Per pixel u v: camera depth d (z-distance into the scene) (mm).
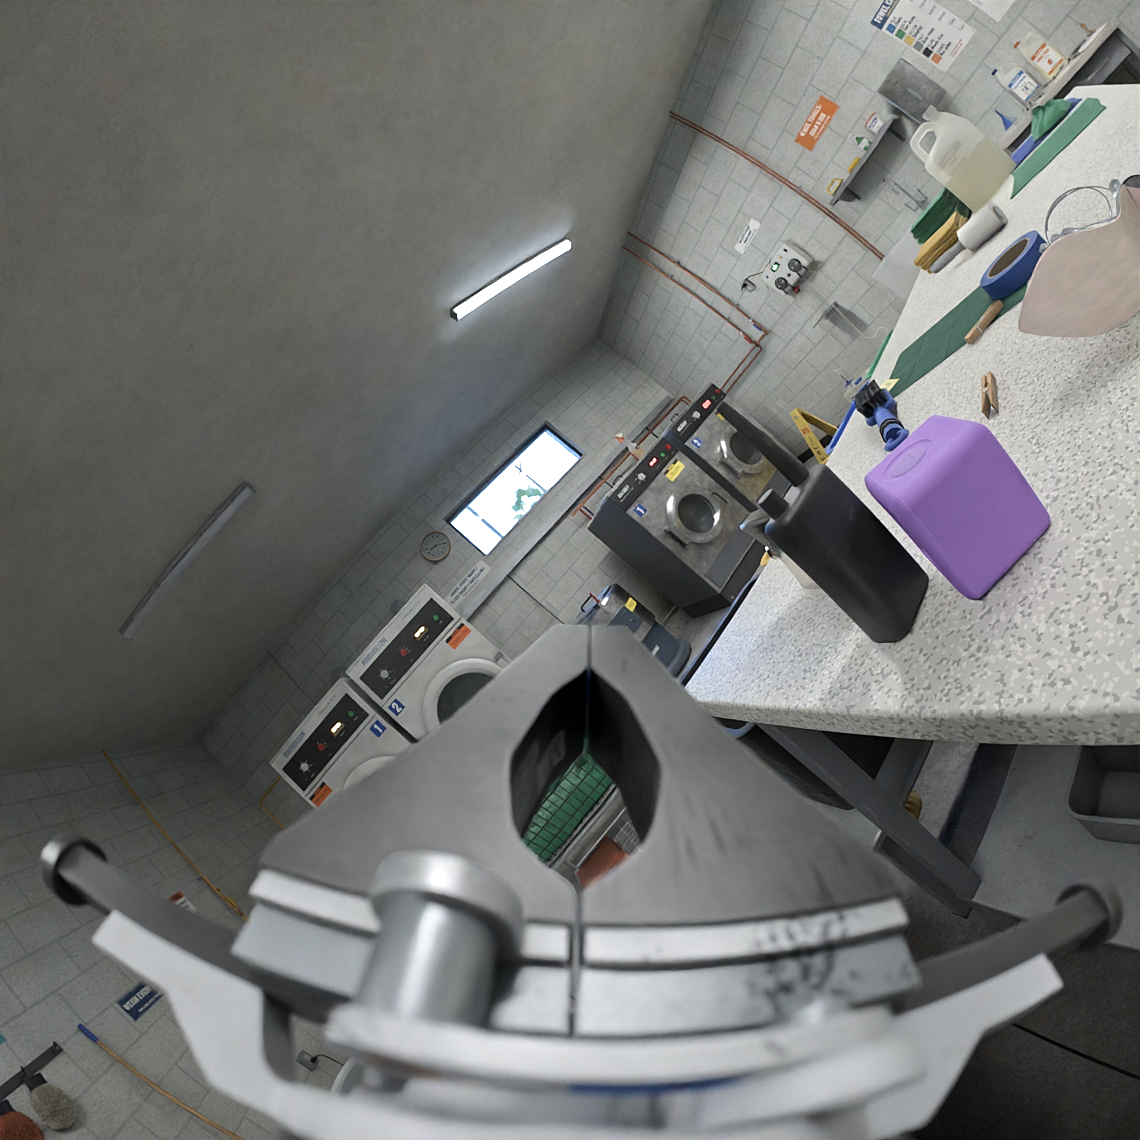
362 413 2744
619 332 4982
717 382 4630
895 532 333
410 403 3157
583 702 99
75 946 885
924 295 734
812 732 471
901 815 466
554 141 2031
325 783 2478
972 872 465
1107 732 97
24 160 336
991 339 347
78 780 1700
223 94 685
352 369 2347
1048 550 164
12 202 384
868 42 1287
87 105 379
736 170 2627
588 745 103
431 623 2858
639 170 2924
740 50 1783
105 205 653
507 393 4503
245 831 2903
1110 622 109
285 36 655
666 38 1702
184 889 1846
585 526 4654
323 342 1994
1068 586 141
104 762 2042
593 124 2103
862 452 531
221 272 1218
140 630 1992
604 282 4244
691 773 66
